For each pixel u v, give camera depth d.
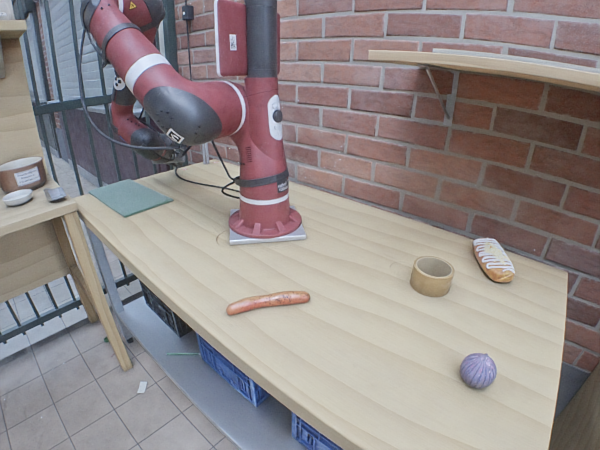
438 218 0.955
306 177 1.247
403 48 0.841
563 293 0.652
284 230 0.858
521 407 0.410
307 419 0.440
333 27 0.951
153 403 1.160
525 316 0.592
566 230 0.720
